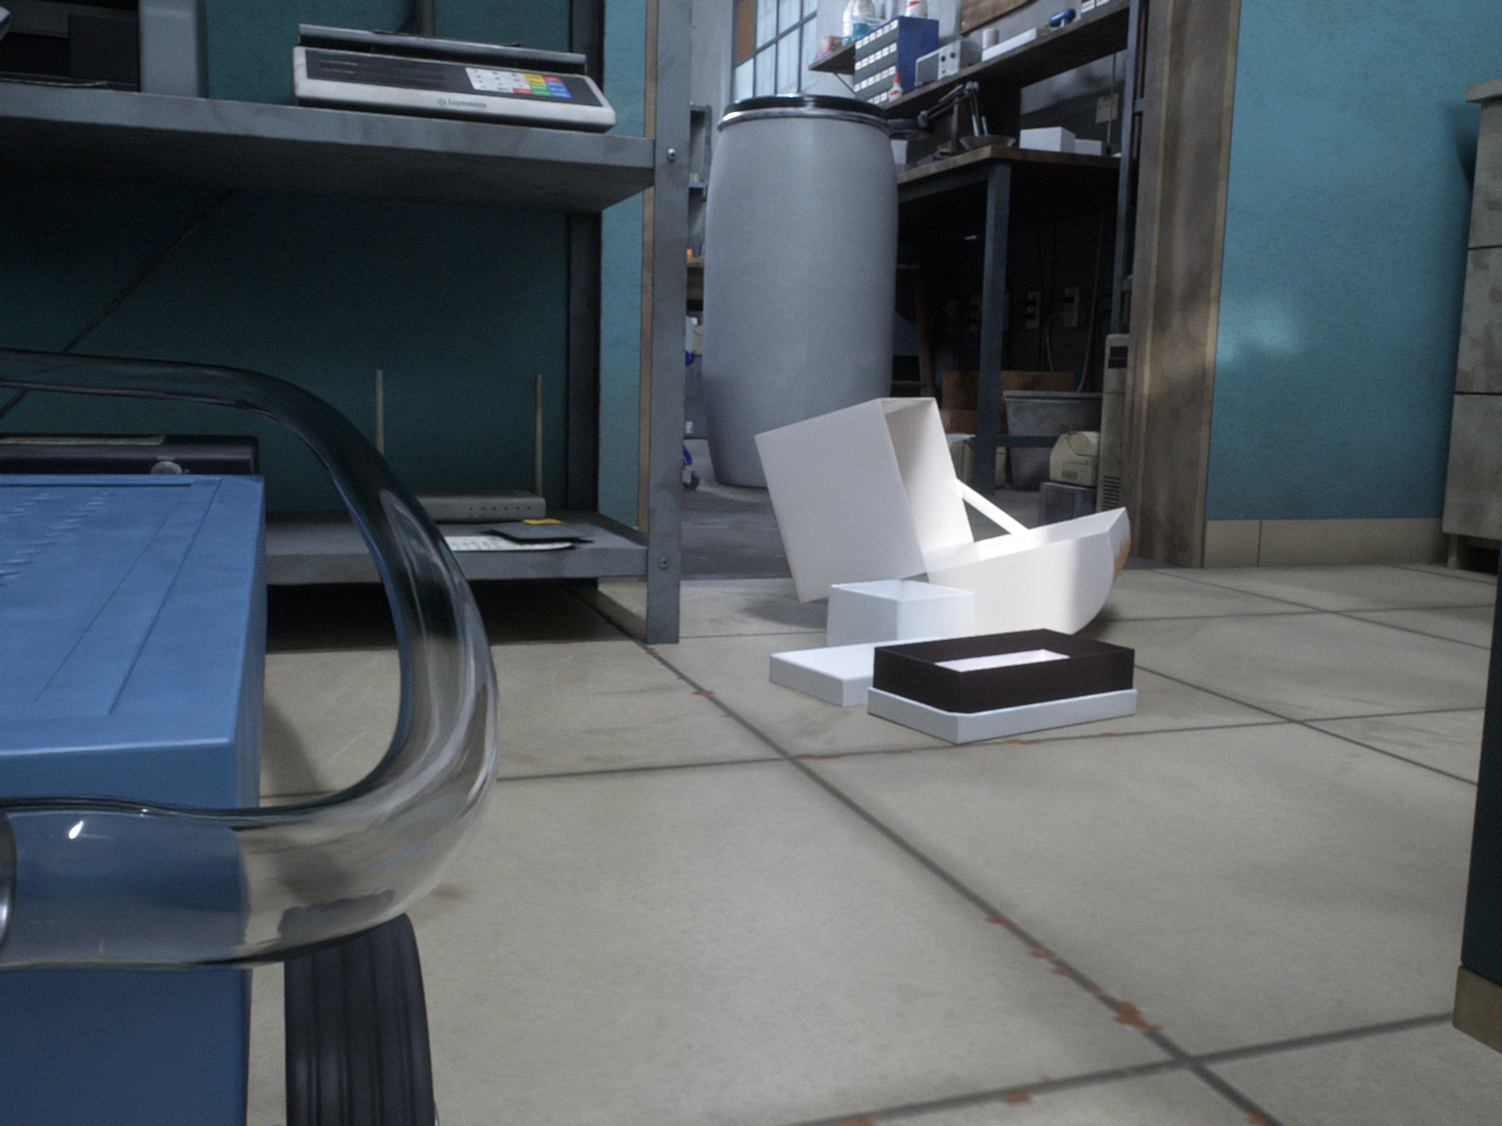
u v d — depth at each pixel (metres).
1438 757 1.014
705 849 0.772
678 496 1.348
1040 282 4.345
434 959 0.617
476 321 1.659
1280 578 1.979
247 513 0.783
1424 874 0.763
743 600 1.648
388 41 1.341
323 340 1.602
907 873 0.743
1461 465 2.093
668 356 1.327
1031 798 0.885
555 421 1.708
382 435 1.554
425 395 1.650
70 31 1.232
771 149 3.247
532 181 1.402
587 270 1.685
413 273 1.627
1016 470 3.604
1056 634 1.185
